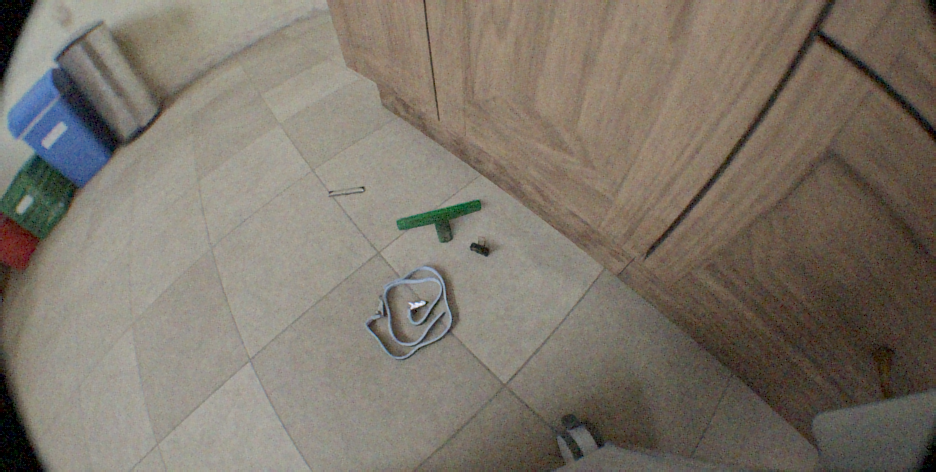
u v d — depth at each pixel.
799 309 0.170
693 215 0.221
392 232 0.517
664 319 0.420
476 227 0.522
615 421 0.341
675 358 0.384
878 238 0.095
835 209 0.117
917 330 0.072
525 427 0.344
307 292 0.451
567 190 0.334
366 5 0.373
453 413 0.356
